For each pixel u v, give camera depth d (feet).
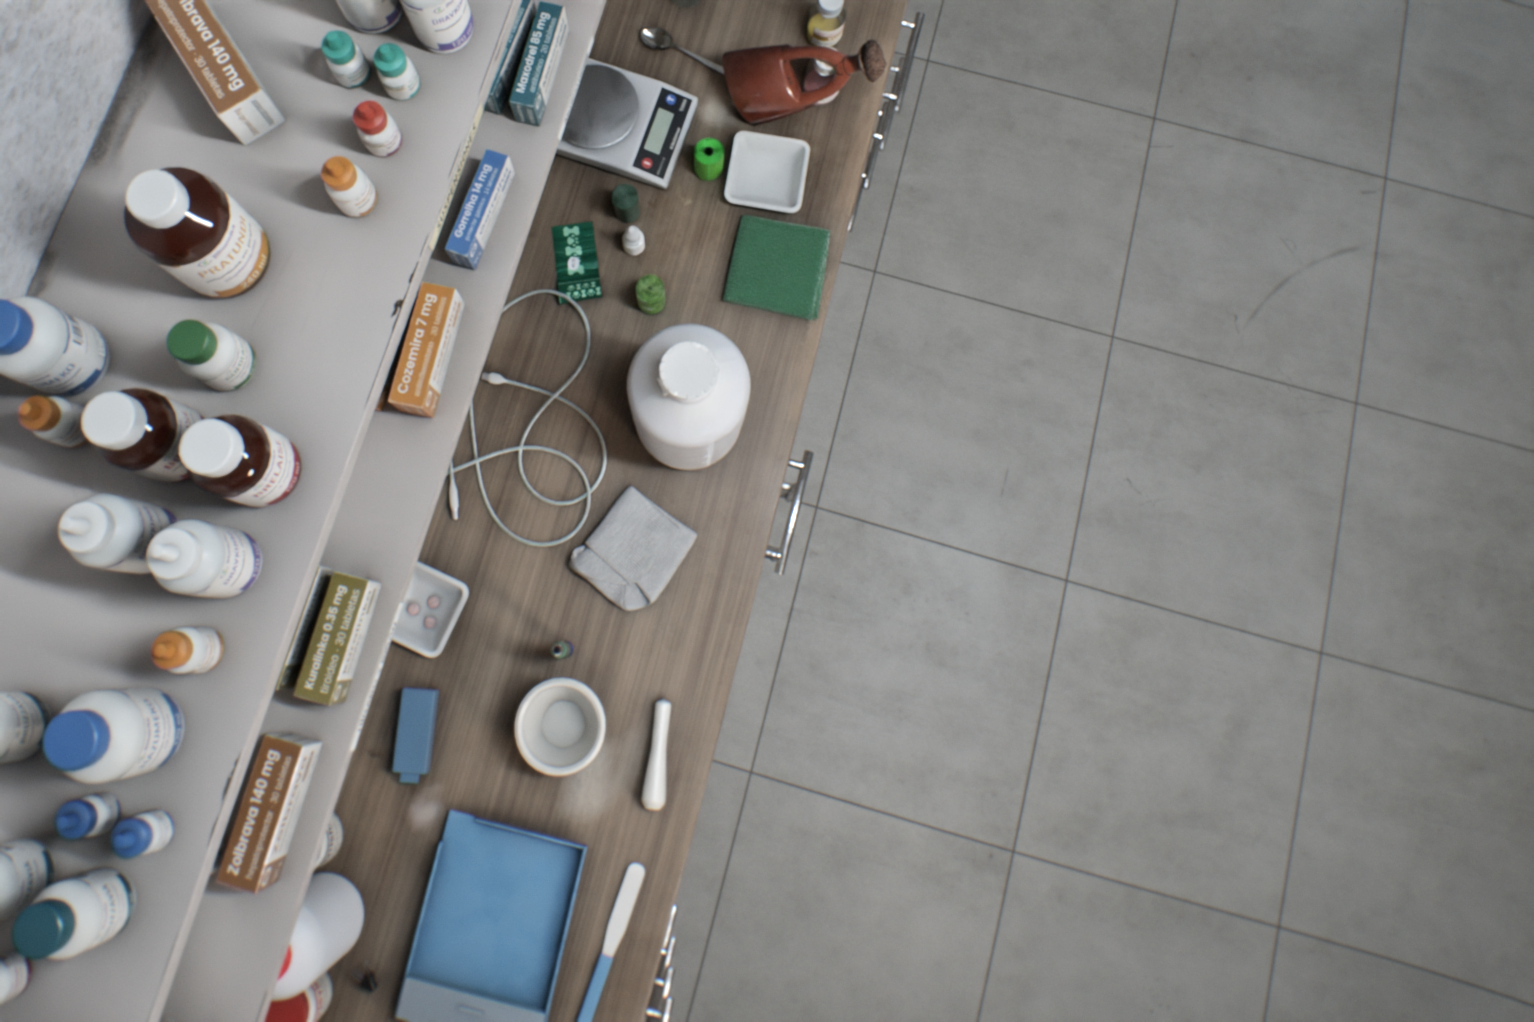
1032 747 7.505
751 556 4.980
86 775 2.433
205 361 2.732
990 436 8.046
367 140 3.008
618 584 4.902
